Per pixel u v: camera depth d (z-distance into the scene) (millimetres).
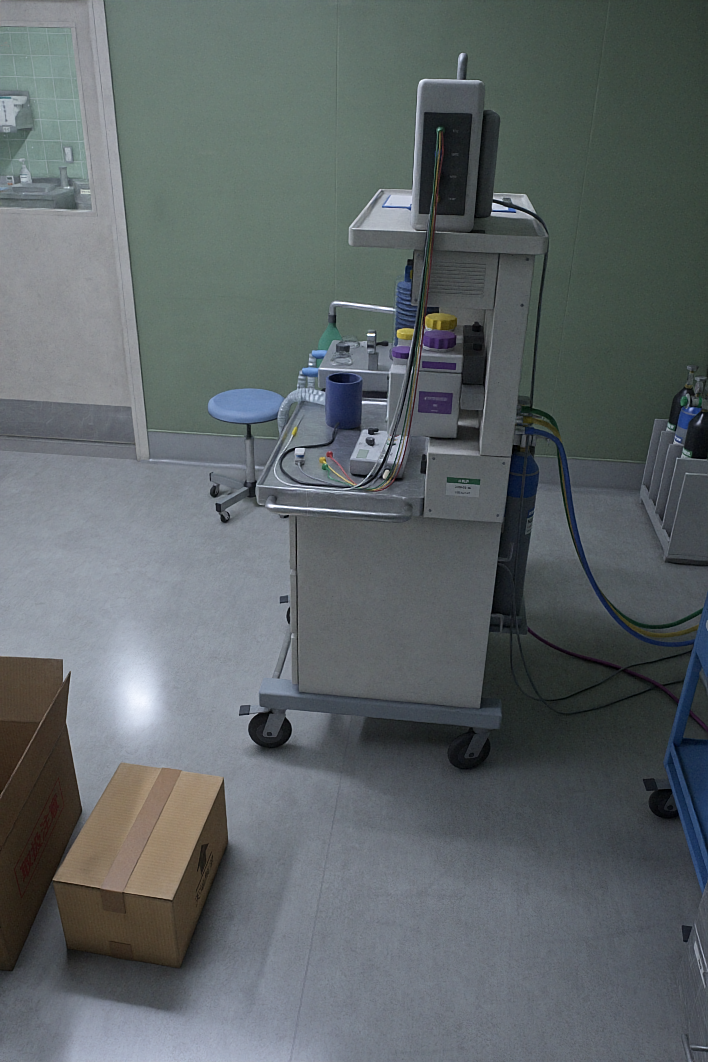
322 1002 1747
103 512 3671
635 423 3800
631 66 3159
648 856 2097
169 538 3479
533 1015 1733
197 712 2533
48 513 3651
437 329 1993
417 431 1927
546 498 3896
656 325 3589
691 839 1945
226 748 2400
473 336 1976
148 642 2839
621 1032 1706
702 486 3207
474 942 1877
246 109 3379
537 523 3672
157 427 4082
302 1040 1677
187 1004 1737
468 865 2061
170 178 3535
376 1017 1722
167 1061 1636
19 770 1710
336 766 2347
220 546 3429
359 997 1758
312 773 2322
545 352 3697
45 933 1872
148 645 2824
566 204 3407
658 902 1980
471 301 1708
